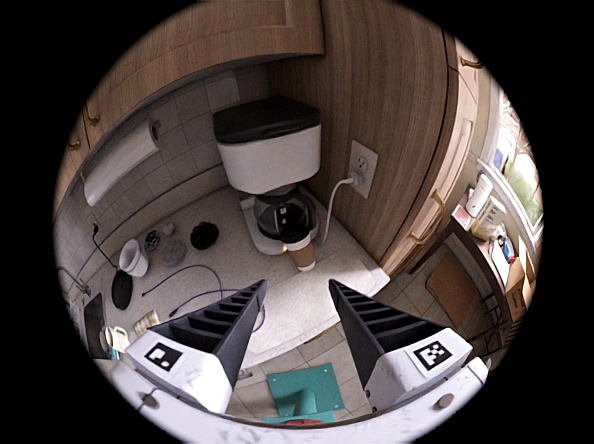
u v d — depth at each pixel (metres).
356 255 0.463
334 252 0.473
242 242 0.509
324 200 0.567
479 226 0.572
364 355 0.056
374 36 0.120
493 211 0.451
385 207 0.340
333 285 0.133
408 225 0.301
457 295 1.049
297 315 0.371
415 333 0.056
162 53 0.082
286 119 0.234
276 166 0.276
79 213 0.224
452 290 1.098
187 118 0.423
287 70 0.366
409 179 0.254
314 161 0.303
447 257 1.321
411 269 1.275
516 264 0.292
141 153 0.245
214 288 0.419
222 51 0.152
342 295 0.108
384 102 0.214
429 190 0.226
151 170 0.454
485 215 0.511
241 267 0.458
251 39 0.154
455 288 1.100
